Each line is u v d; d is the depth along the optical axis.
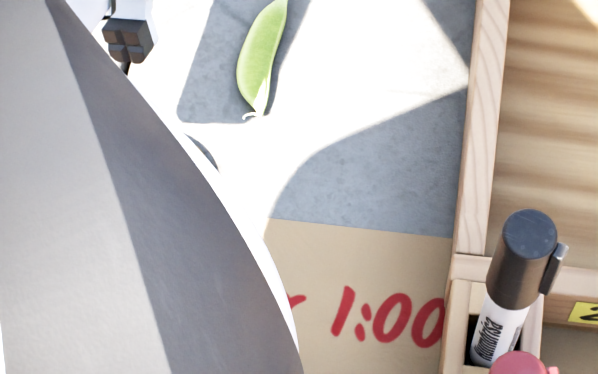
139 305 0.185
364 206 0.548
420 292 0.528
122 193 0.191
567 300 0.487
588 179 0.538
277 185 0.553
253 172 0.557
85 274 0.185
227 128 0.567
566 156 0.544
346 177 0.555
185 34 0.592
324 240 0.540
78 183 0.191
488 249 0.524
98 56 0.221
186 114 0.571
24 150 0.196
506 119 0.553
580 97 0.557
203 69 0.582
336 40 0.589
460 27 0.591
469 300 0.478
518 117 0.553
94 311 0.184
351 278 0.532
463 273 0.487
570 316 0.500
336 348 0.517
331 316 0.524
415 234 0.541
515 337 0.447
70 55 0.211
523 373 0.358
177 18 0.596
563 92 0.559
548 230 0.379
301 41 0.589
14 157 0.195
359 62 0.583
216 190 0.213
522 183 0.538
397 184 0.553
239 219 0.214
